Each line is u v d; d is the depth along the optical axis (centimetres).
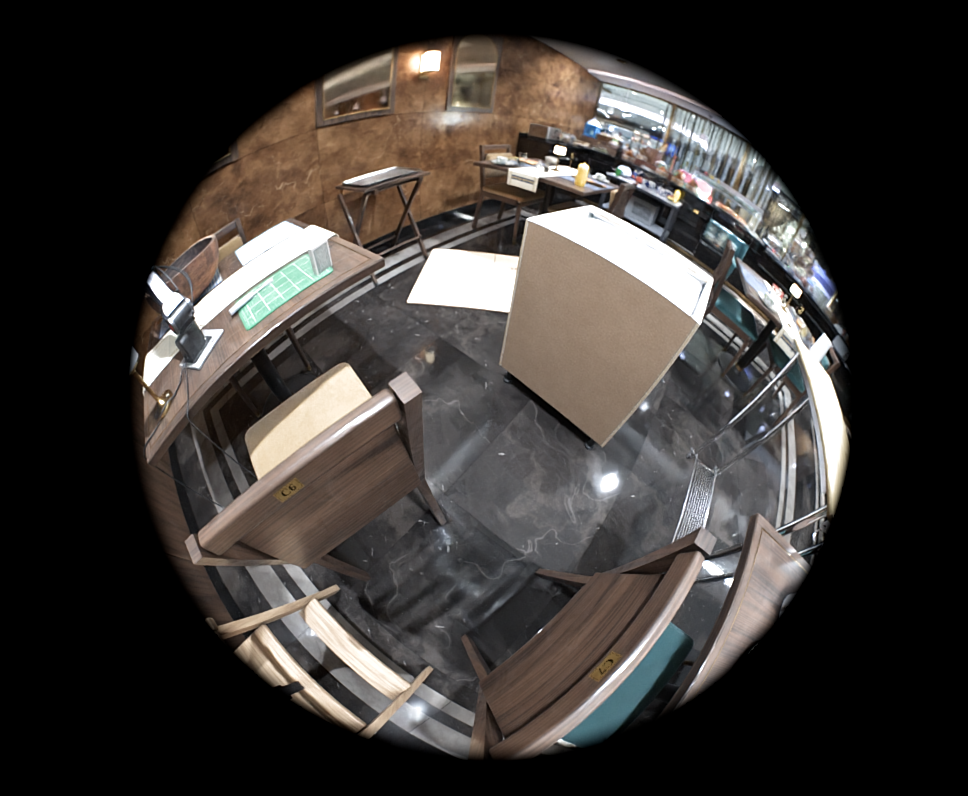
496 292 185.5
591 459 127.2
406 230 224.0
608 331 85.6
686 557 25.9
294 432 68.9
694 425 144.0
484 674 47.1
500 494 114.9
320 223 153.0
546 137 215.6
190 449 97.5
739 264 139.7
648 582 34.3
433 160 187.2
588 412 114.2
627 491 119.3
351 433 30.6
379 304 171.3
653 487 121.0
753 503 115.6
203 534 18.5
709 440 112.7
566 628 39.1
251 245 82.0
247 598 67.3
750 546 35.5
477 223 253.0
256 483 24.5
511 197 196.4
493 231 244.2
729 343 184.1
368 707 52.5
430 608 85.6
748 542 36.9
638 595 33.3
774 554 33.1
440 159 191.4
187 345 41.2
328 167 124.4
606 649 26.5
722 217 228.2
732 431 144.8
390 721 49.9
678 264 91.7
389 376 141.4
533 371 124.4
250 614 63.1
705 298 70.4
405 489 56.8
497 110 181.0
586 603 42.8
